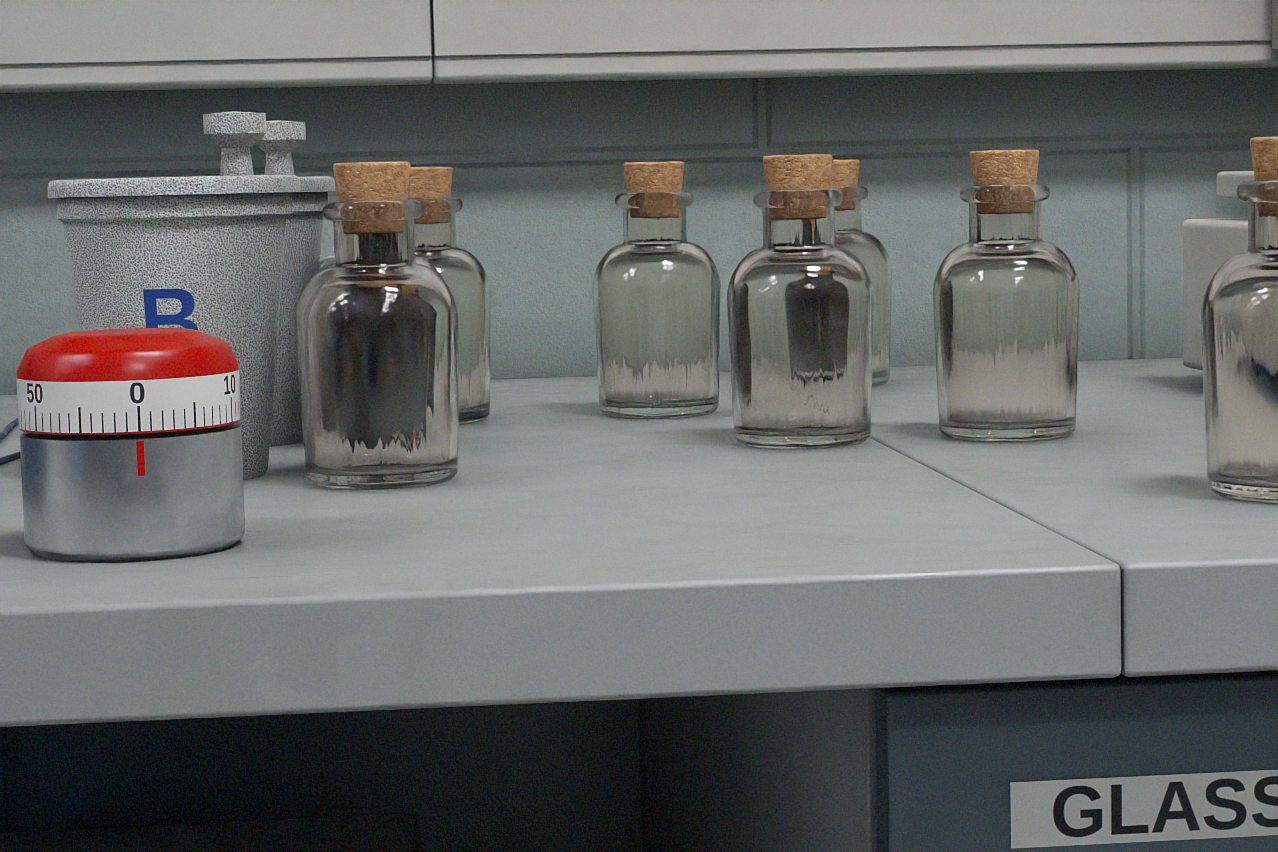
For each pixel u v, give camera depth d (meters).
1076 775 0.667
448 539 0.715
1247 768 0.671
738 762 0.944
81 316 0.871
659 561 0.664
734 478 0.847
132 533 0.683
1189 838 0.671
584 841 1.350
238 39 1.243
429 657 0.625
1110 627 0.642
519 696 0.628
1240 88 1.347
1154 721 0.667
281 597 0.621
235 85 1.257
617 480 0.849
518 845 1.346
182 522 0.689
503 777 1.342
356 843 1.076
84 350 0.683
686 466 0.886
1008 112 1.336
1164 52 1.292
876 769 0.678
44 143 1.287
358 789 1.334
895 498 0.783
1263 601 0.645
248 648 0.620
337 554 0.691
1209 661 0.646
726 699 0.973
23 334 1.295
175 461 0.686
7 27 1.231
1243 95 1.348
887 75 1.327
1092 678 0.645
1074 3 1.283
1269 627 0.646
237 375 0.709
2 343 1.294
